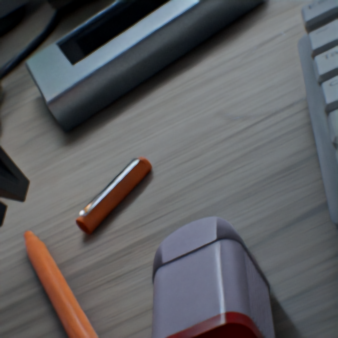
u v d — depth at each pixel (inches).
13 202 16.17
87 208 13.57
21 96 21.16
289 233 10.84
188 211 12.57
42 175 16.49
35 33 25.35
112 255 12.69
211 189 12.73
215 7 17.41
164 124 15.45
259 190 12.02
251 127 13.64
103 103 17.45
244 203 11.95
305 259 10.26
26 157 17.68
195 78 16.40
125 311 11.35
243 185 12.35
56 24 24.68
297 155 12.24
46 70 18.80
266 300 9.39
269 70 14.98
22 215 15.49
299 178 11.74
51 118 18.78
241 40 16.73
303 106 13.31
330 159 10.27
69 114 17.34
